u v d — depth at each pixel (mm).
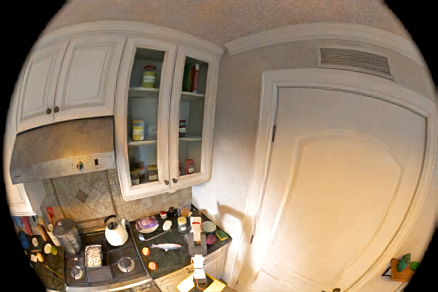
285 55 582
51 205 421
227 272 1224
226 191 1064
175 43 654
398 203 230
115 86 517
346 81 383
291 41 528
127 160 678
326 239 523
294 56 548
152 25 482
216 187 1151
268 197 791
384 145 306
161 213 1185
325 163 537
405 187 205
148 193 806
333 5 177
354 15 151
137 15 352
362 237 367
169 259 768
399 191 234
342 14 197
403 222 175
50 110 247
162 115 764
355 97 380
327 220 530
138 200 1073
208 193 1250
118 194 931
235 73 856
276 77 635
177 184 956
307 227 612
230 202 1046
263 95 713
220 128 1032
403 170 223
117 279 440
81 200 675
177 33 617
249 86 793
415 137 150
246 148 877
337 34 322
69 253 350
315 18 325
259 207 848
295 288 636
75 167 359
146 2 275
